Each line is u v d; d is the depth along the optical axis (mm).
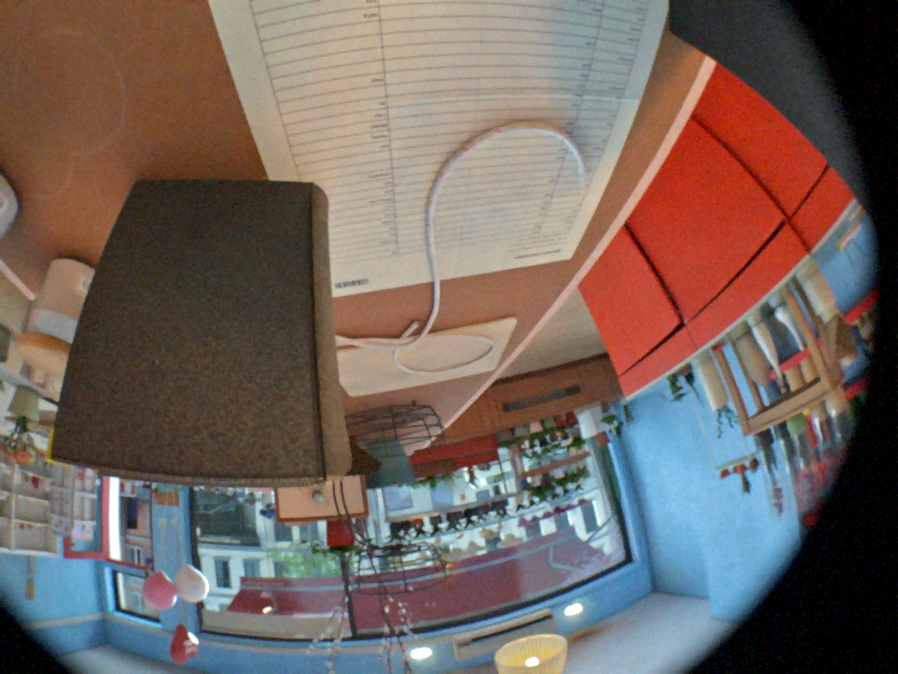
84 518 1788
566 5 152
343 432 162
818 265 699
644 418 3575
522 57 184
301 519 801
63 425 114
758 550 1168
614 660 1570
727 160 897
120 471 113
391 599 1055
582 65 187
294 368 165
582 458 3589
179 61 157
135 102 169
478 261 360
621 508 3600
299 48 168
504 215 307
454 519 3281
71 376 129
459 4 155
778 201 698
